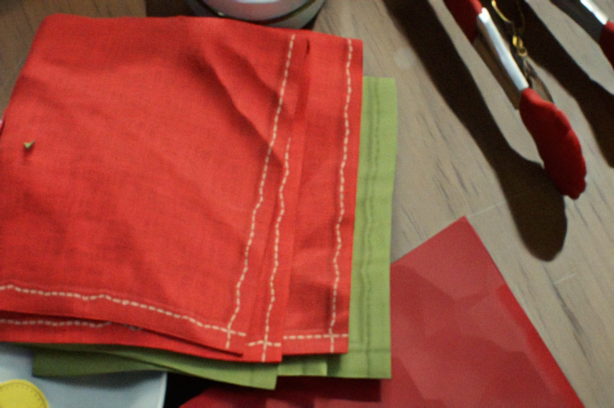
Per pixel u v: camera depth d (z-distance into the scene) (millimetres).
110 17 562
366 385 481
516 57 561
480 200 535
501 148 545
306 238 509
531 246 528
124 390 486
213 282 488
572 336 514
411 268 500
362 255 504
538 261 526
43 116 510
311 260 502
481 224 531
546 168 534
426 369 484
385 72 556
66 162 502
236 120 528
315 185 522
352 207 516
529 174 540
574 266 526
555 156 524
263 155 523
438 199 535
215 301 484
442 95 553
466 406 479
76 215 494
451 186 537
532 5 572
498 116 550
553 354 511
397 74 556
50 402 490
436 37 564
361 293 492
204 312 482
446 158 542
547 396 482
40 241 494
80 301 485
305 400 478
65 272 489
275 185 518
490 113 551
